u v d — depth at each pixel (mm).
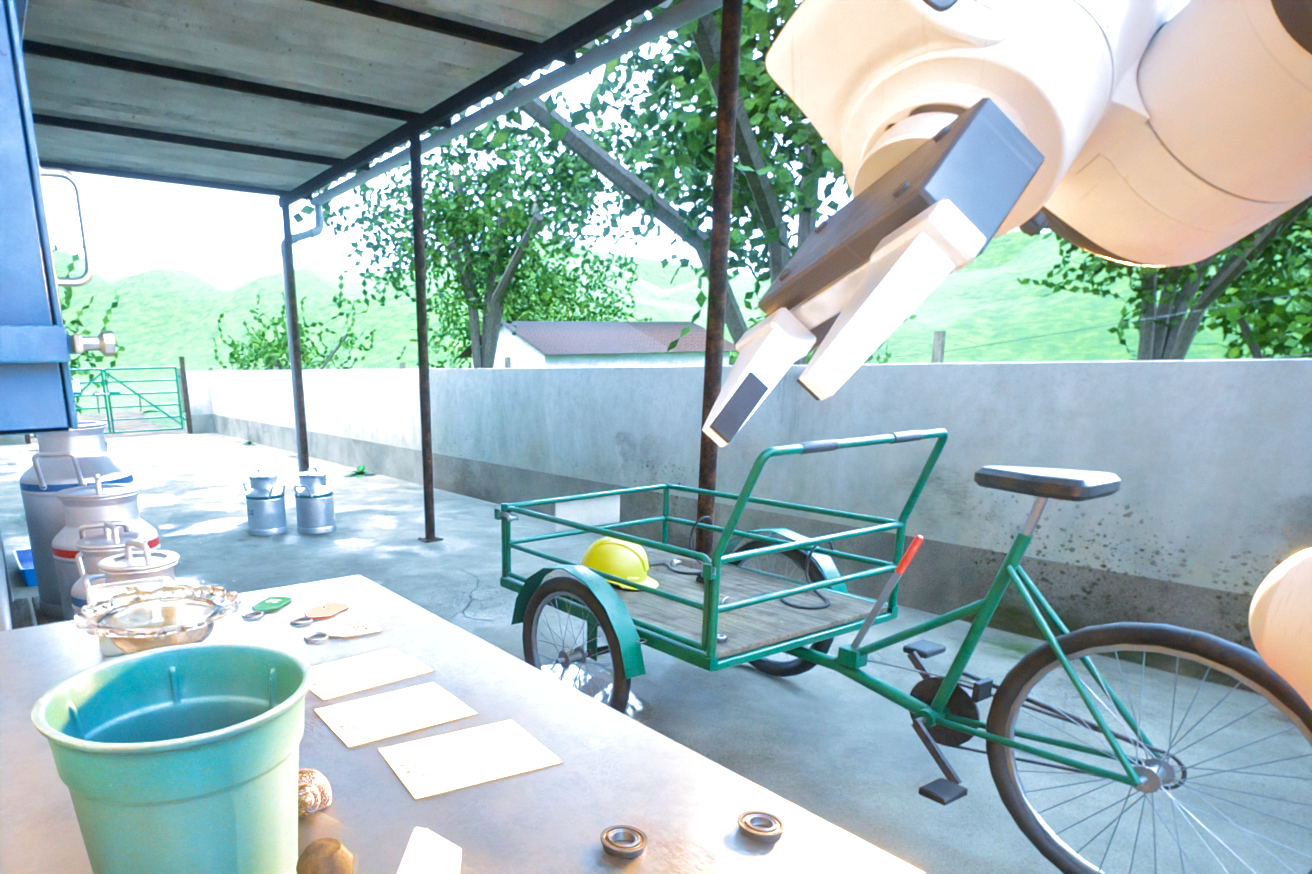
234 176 6671
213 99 4765
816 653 2360
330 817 645
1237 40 304
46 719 477
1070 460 3227
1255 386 2727
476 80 4447
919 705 2106
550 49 3749
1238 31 304
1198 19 320
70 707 513
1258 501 2765
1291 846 1987
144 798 443
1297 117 303
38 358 669
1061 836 2051
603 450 5682
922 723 2044
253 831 482
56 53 3976
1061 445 3247
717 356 3201
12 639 1093
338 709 844
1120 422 3066
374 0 3551
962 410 3554
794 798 2257
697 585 2860
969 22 305
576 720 808
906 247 271
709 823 624
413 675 931
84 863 592
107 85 4603
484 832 619
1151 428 2988
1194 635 1588
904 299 270
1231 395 2783
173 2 3610
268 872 501
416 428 8118
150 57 4219
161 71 4218
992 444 3469
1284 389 2668
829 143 369
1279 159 317
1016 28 307
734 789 672
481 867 577
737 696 2941
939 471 3681
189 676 578
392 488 8027
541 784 687
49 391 699
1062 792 2254
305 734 791
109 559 1785
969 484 3576
